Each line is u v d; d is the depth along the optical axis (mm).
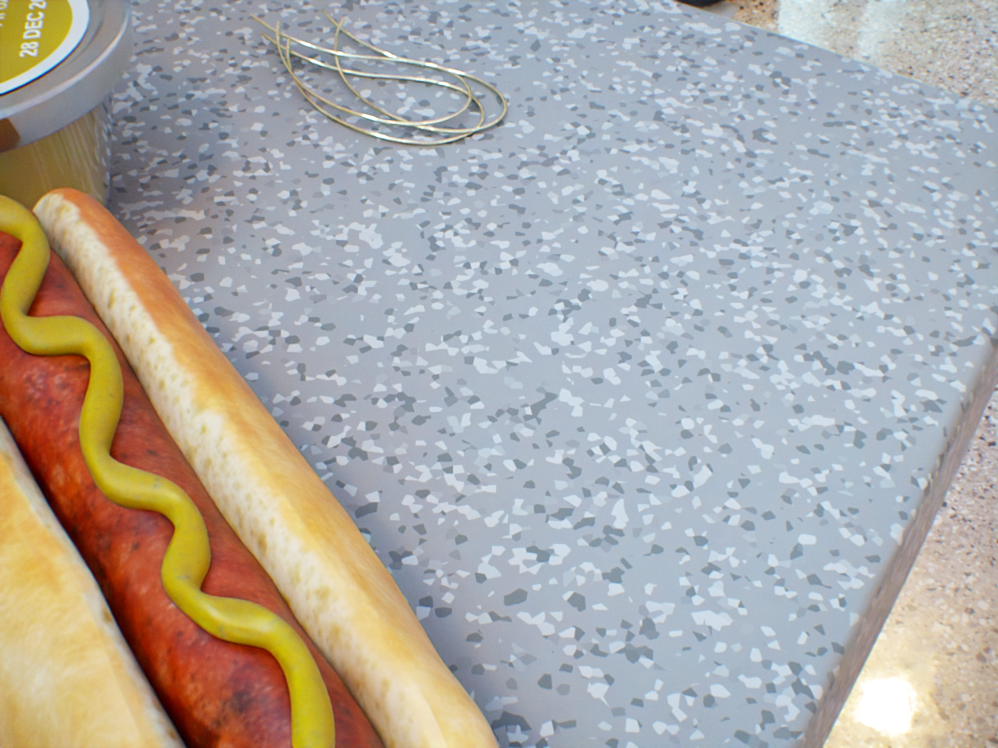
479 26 408
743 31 411
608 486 288
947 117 385
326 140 366
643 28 410
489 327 319
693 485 289
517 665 257
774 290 331
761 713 251
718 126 376
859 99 389
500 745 245
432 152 364
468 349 314
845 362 315
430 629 262
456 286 328
